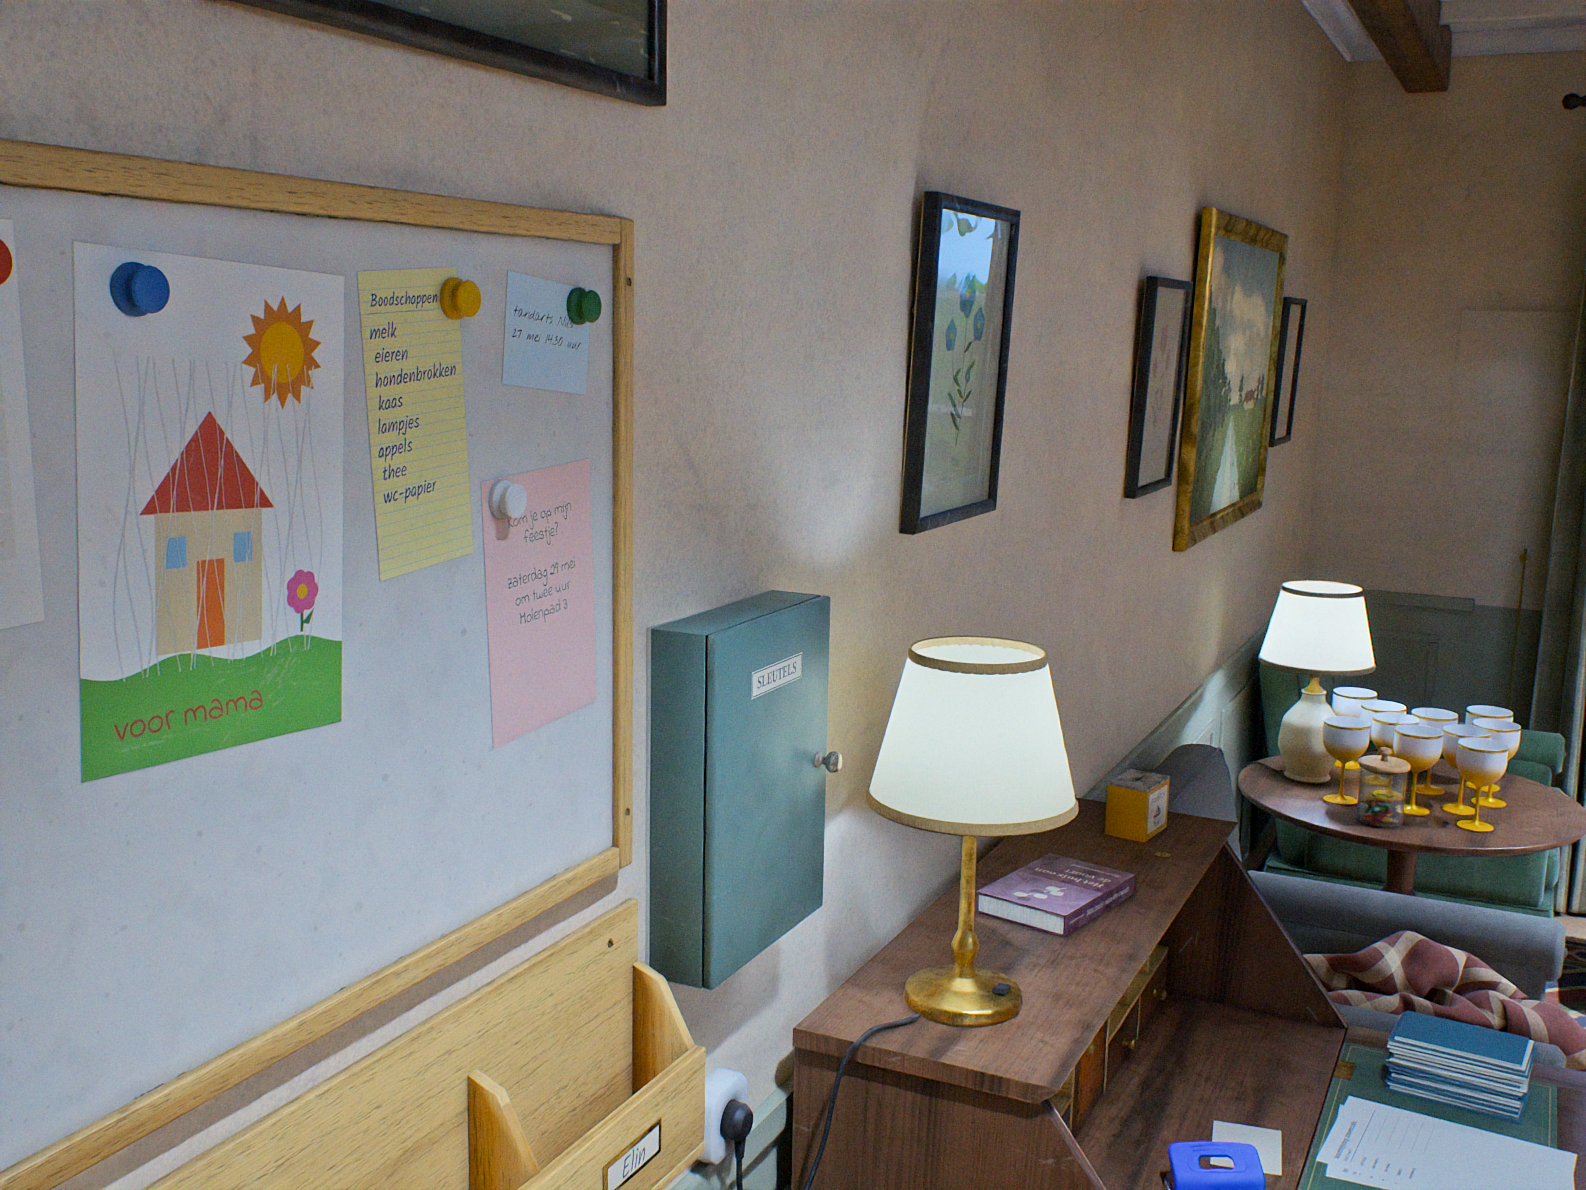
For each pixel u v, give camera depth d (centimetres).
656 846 147.7
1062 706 277.5
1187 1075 231.5
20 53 81.4
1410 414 531.4
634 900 145.4
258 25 95.7
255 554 98.1
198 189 90.3
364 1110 112.8
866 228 180.8
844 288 176.9
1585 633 492.3
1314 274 501.2
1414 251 523.2
